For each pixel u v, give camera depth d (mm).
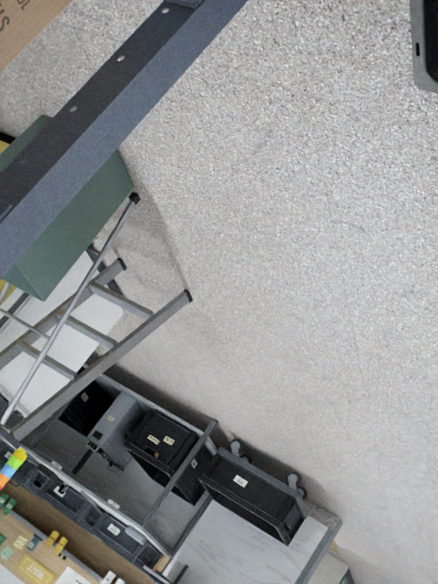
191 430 5046
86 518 5271
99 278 3532
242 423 4688
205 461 5276
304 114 1948
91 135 734
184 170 2561
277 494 4748
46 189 714
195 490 5320
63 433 6004
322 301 2726
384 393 3047
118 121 757
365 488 4238
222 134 2248
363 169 1983
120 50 780
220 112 2164
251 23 1796
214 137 2287
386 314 2524
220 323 3522
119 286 3976
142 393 5694
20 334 3498
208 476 4903
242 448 5021
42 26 780
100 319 3931
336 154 2001
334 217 2245
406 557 4914
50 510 5602
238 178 2394
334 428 3744
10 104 2971
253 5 1744
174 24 782
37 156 722
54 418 5289
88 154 740
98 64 2348
